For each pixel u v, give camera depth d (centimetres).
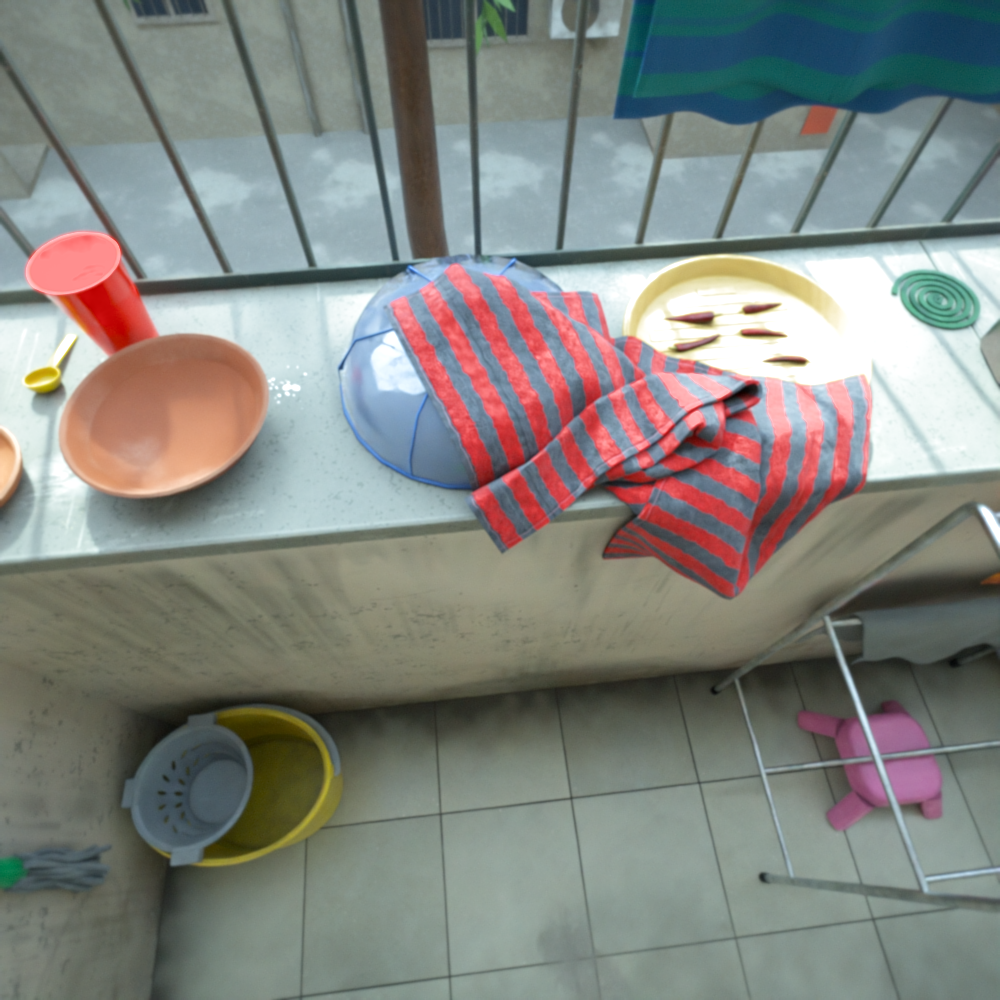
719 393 67.8
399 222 702.1
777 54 35.9
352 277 84.8
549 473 67.6
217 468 64.5
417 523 68.1
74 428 67.8
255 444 72.7
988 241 89.9
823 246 89.0
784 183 738.9
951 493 79.7
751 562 76.0
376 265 83.5
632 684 157.0
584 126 789.9
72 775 109.6
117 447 70.1
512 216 708.1
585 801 144.4
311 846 139.8
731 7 32.2
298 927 132.6
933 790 134.1
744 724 152.7
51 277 70.0
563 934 132.4
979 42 34.9
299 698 137.4
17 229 74.7
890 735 139.5
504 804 144.0
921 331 81.6
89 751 114.8
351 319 82.0
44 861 92.3
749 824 142.4
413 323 67.3
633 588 98.1
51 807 103.7
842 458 70.3
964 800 145.0
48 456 71.7
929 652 115.9
